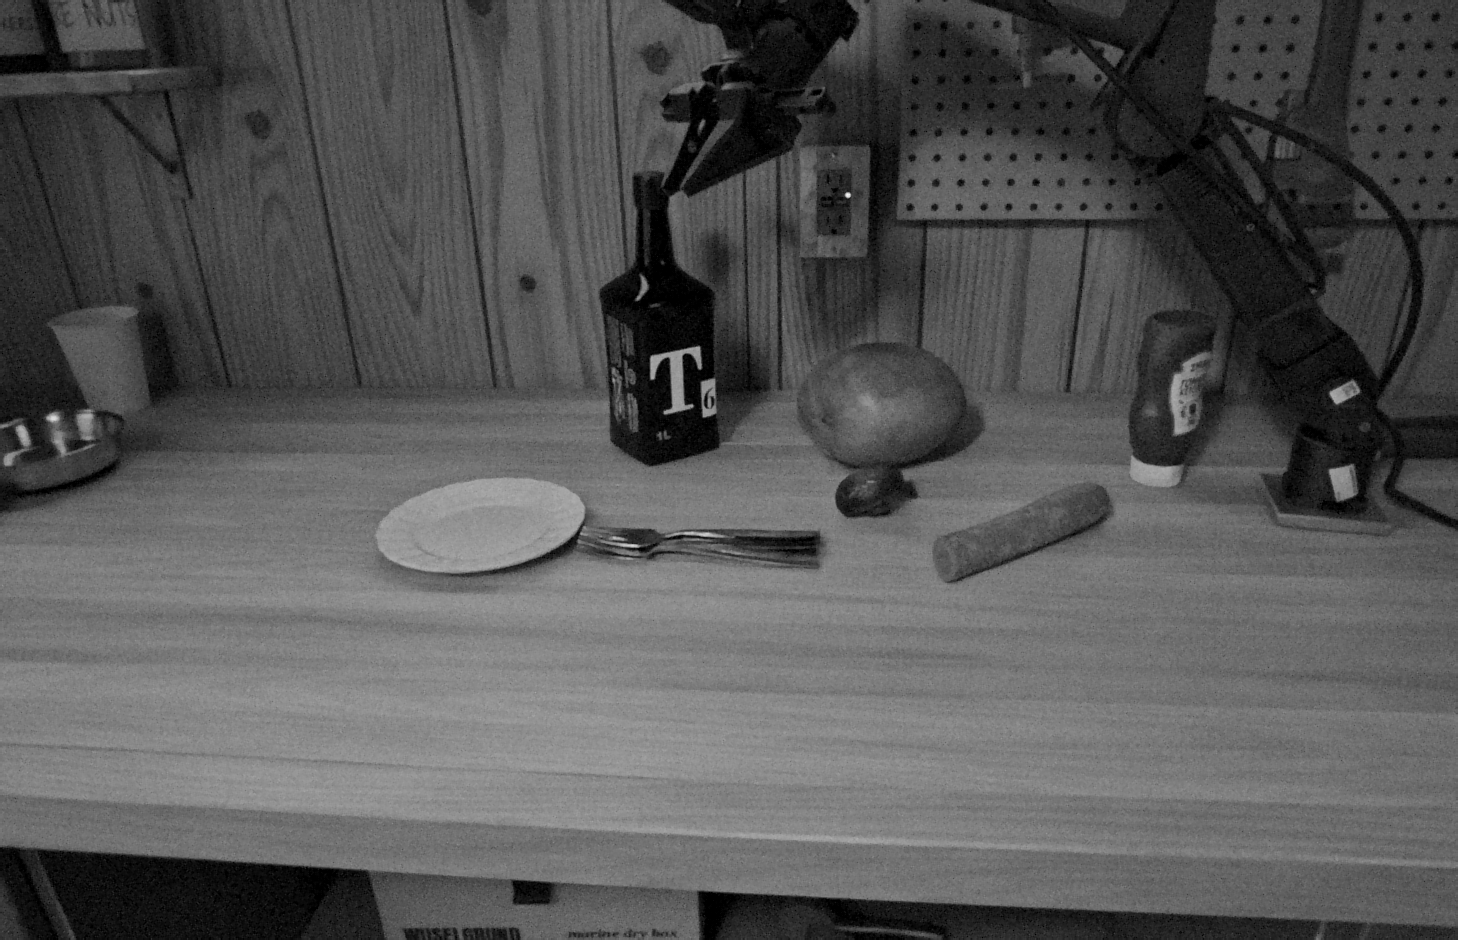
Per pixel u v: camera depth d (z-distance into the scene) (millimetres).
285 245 1133
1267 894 502
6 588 772
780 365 1140
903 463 949
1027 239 1053
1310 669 633
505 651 677
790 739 586
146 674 661
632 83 1023
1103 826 514
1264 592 720
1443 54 918
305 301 1160
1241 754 561
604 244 1099
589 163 1062
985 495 881
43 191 1132
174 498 919
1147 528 816
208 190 1114
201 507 899
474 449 1009
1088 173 994
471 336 1160
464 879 874
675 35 1000
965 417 1055
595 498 896
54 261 1168
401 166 1082
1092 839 506
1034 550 787
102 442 944
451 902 887
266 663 670
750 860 524
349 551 815
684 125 730
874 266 1081
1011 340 1102
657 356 913
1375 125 949
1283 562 758
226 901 843
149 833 560
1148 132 703
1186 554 774
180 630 710
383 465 977
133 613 733
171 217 1131
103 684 651
